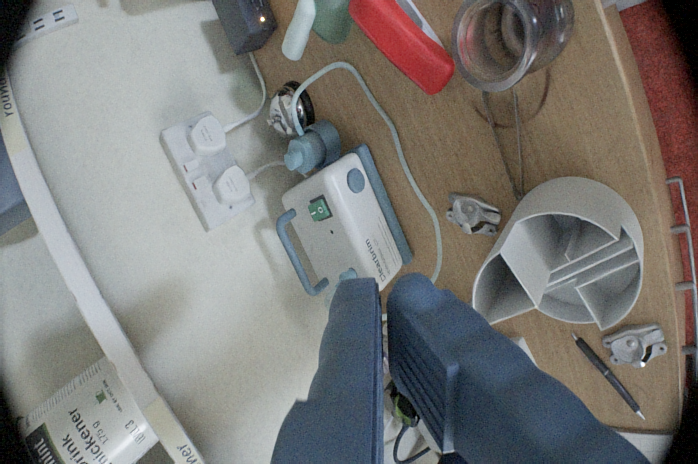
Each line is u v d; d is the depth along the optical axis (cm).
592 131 28.4
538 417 7.2
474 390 8.9
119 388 25.9
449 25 33.2
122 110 45.1
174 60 51.0
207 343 47.9
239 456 47.8
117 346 22.6
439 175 41.9
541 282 28.4
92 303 22.0
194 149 46.8
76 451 22.5
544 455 6.6
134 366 23.1
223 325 49.7
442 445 10.1
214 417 46.6
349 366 9.1
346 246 45.1
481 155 37.0
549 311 36.4
